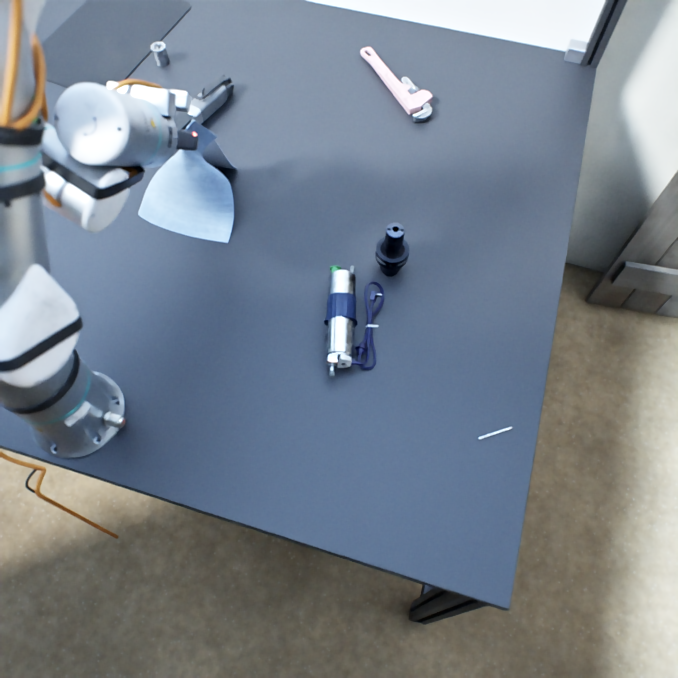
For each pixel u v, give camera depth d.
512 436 1.012
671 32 1.423
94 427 0.973
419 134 1.331
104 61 1.435
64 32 1.483
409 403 1.039
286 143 1.318
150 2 1.537
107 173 0.806
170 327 1.107
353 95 1.387
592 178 1.861
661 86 1.543
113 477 0.980
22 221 0.589
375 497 0.965
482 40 1.475
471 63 1.437
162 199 1.218
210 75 1.417
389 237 1.064
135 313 1.121
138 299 1.135
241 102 1.376
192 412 1.031
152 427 1.019
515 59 1.444
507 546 0.931
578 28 1.402
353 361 1.048
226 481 0.977
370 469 0.986
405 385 1.055
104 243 1.194
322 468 0.987
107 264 1.171
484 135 1.330
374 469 0.986
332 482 0.976
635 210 1.915
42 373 0.690
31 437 1.011
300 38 1.478
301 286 1.148
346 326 1.049
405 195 1.251
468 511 0.956
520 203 1.242
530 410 1.034
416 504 0.960
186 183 1.144
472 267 1.169
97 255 1.181
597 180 1.861
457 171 1.281
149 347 1.088
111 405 1.003
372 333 1.102
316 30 1.492
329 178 1.272
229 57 1.446
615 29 1.458
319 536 0.938
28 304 0.630
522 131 1.335
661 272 1.882
